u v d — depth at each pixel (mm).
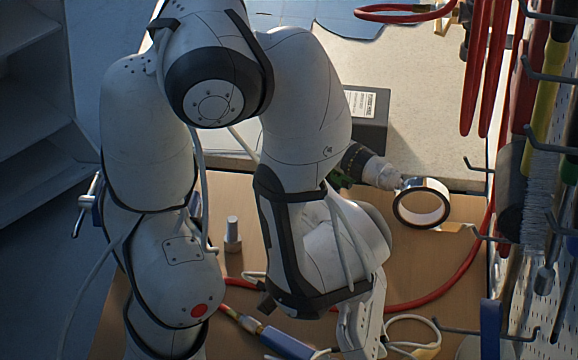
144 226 1553
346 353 1704
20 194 3420
